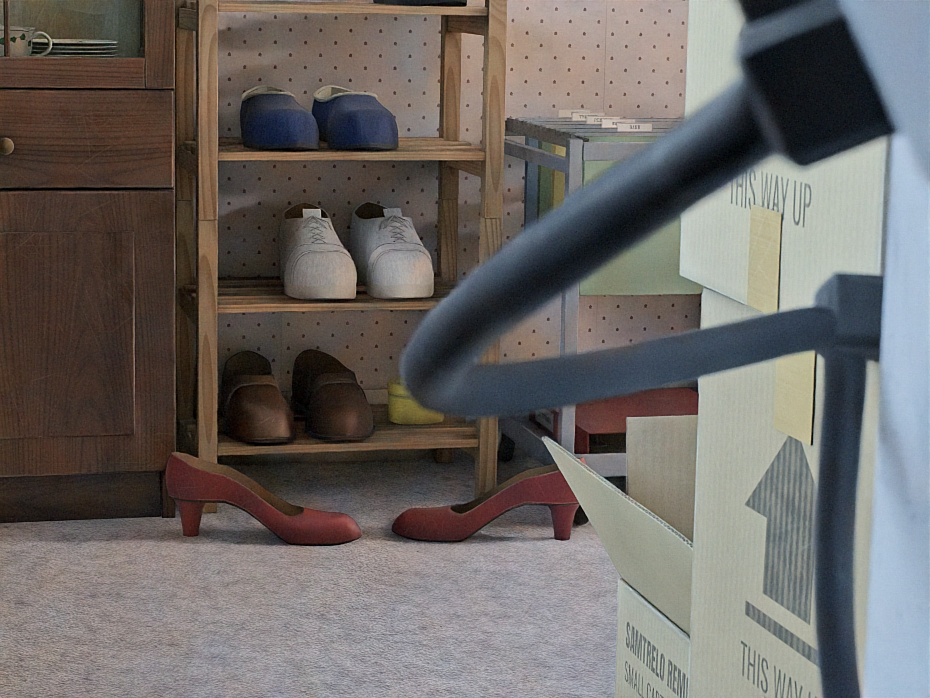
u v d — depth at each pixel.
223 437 3.311
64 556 2.983
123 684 2.456
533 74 3.583
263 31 3.466
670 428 1.822
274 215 3.519
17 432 3.102
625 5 3.602
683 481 1.827
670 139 0.188
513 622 2.721
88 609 2.740
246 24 3.458
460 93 3.501
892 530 0.322
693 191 0.188
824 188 1.110
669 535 1.495
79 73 3.045
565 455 1.721
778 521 1.228
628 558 1.716
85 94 3.052
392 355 3.604
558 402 0.300
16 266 3.064
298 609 2.758
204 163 3.147
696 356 0.323
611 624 2.720
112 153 3.074
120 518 3.194
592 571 2.960
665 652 1.708
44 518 3.166
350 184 3.540
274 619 2.713
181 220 3.426
